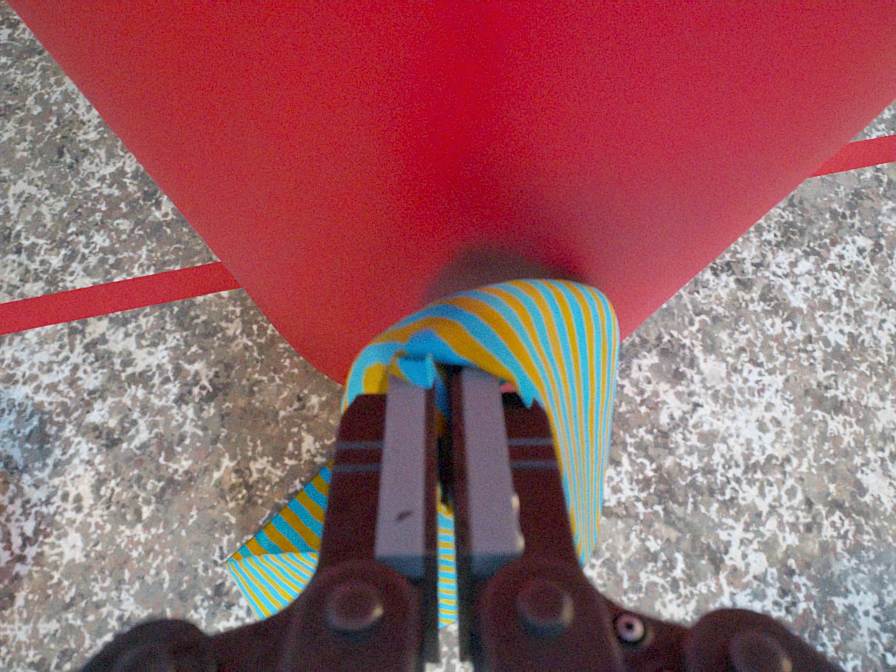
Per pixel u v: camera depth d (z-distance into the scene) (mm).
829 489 321
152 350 338
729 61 85
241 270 211
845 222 375
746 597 303
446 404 95
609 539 311
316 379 335
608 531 312
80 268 353
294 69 89
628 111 93
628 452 325
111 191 370
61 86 395
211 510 311
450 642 293
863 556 310
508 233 129
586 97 89
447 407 95
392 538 72
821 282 361
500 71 84
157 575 300
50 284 349
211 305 347
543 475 85
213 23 85
